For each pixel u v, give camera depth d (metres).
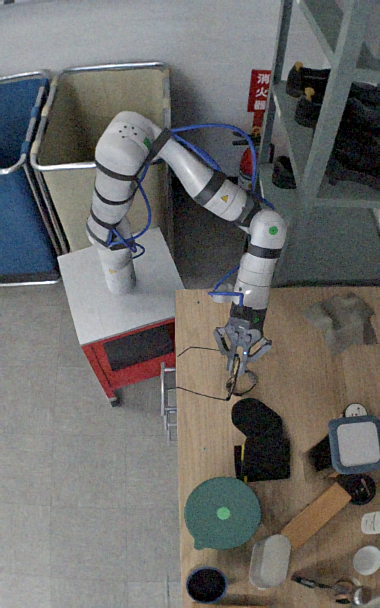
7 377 2.019
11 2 1.366
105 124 2.006
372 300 1.256
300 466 1.052
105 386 1.749
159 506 1.769
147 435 1.907
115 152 0.771
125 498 1.784
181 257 2.305
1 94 1.788
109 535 1.711
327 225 1.375
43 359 2.061
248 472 1.015
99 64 1.723
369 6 0.545
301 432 1.091
